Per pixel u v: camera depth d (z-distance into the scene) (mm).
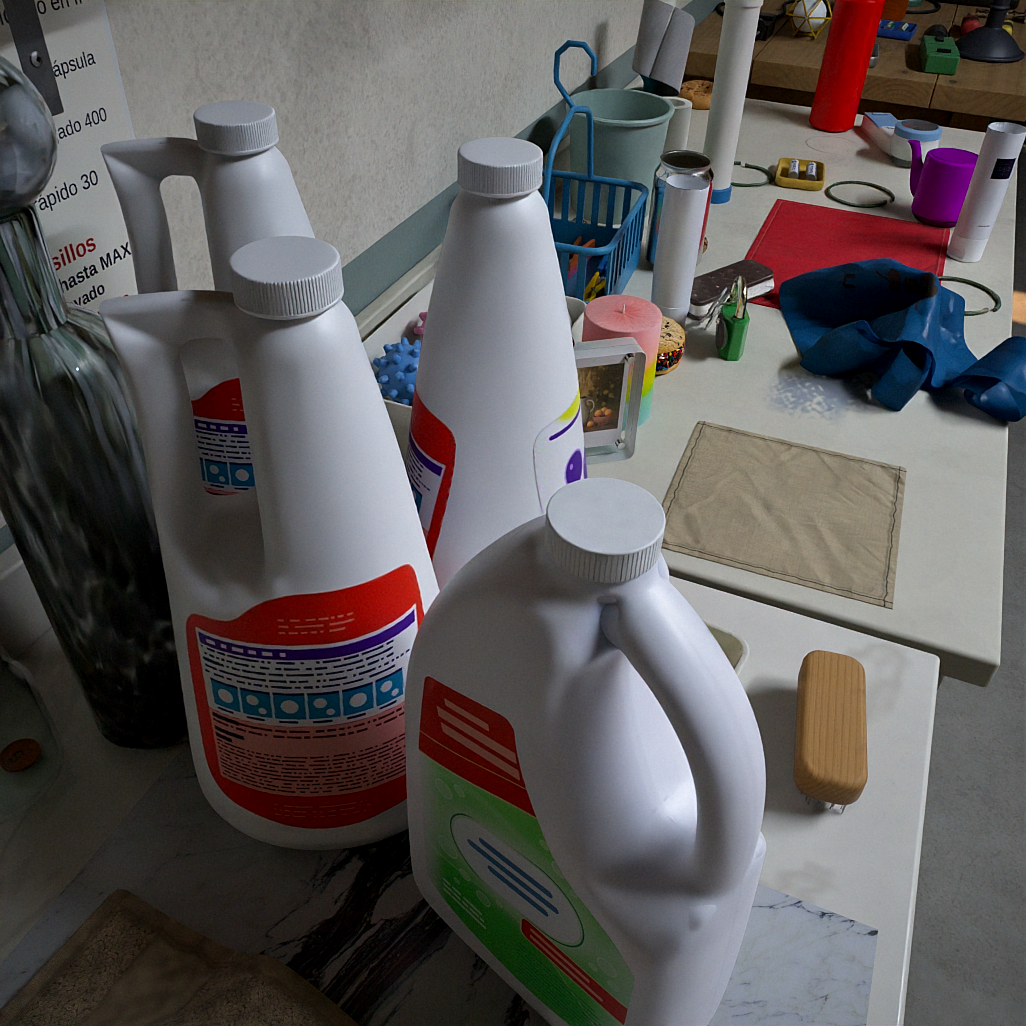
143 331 349
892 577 700
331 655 405
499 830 350
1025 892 1415
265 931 454
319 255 342
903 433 847
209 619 400
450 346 470
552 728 300
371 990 434
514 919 380
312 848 467
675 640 279
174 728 523
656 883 321
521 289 451
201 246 669
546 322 466
